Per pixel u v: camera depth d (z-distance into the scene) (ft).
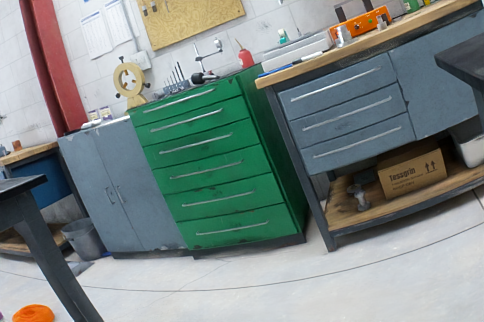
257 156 5.523
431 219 4.419
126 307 4.314
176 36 7.741
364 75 4.735
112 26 8.219
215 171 5.685
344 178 6.488
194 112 5.815
